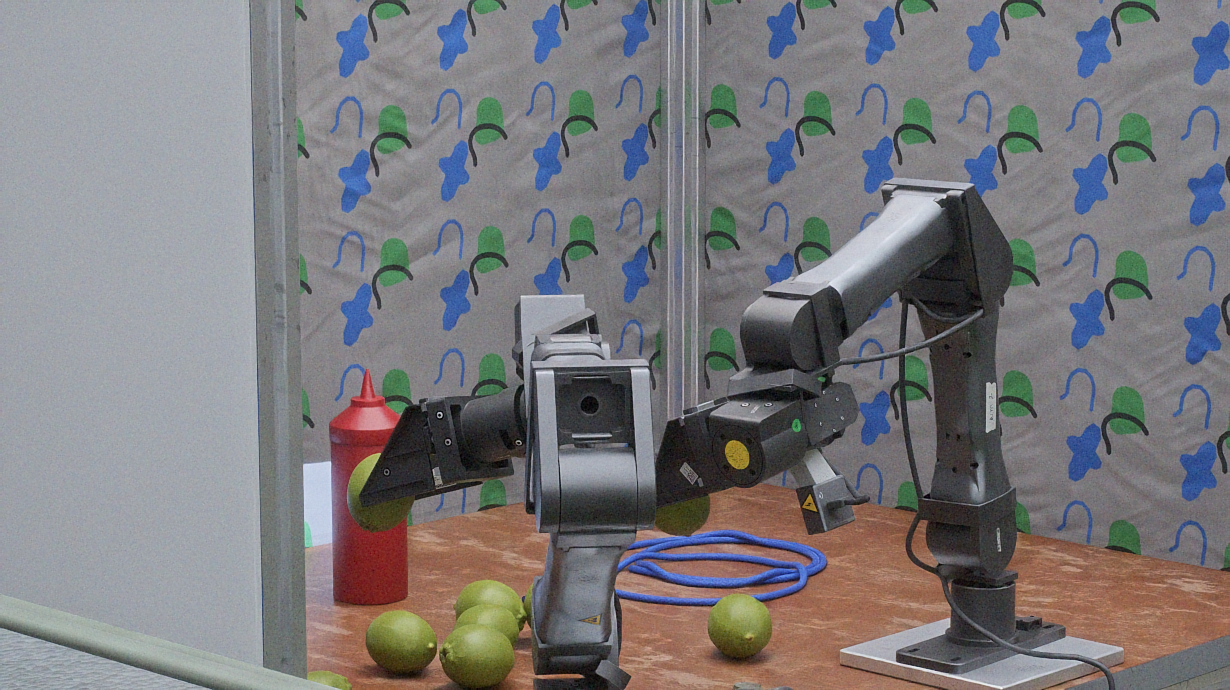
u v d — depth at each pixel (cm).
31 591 228.1
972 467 281.2
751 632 288.7
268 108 206.3
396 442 259.8
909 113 349.1
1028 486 343.4
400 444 259.7
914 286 277.8
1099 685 284.6
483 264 352.6
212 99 206.0
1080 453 337.8
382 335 342.5
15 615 73.7
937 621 299.1
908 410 354.4
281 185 206.9
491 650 278.6
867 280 263.7
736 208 369.6
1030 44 336.1
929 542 286.3
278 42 205.3
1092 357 335.2
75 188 218.2
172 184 210.2
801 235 362.8
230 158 205.4
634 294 371.5
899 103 350.0
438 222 346.7
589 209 364.2
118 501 219.0
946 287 275.8
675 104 369.2
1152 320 329.1
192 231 209.3
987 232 274.4
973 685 277.8
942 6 344.0
